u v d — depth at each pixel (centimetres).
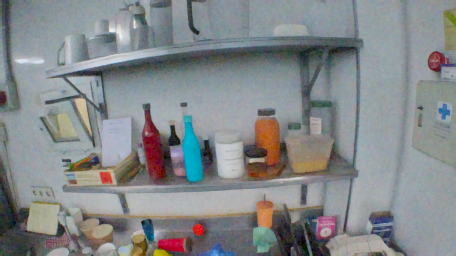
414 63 68.2
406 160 78.7
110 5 91.4
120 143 102.2
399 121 78.5
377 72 73.7
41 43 94.8
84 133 101.5
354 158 82.5
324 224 96.0
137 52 67.4
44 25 92.2
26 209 122.6
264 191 116.6
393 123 78.8
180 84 102.3
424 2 55.4
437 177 60.8
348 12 72.3
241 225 119.6
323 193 117.2
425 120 56.2
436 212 60.2
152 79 101.6
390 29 69.0
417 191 71.5
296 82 101.9
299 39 66.4
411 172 75.5
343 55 83.0
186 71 100.8
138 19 78.9
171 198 118.0
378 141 80.8
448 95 45.7
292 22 94.5
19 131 108.2
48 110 89.5
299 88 102.6
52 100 103.1
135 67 100.0
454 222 51.2
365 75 74.1
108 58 67.7
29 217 114.3
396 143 81.0
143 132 80.5
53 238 103.6
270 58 99.1
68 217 107.8
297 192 116.9
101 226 111.1
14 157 113.0
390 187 86.5
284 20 94.3
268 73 101.0
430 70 60.5
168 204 119.0
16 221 127.7
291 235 97.6
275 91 103.1
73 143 105.4
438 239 57.5
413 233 71.7
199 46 67.2
